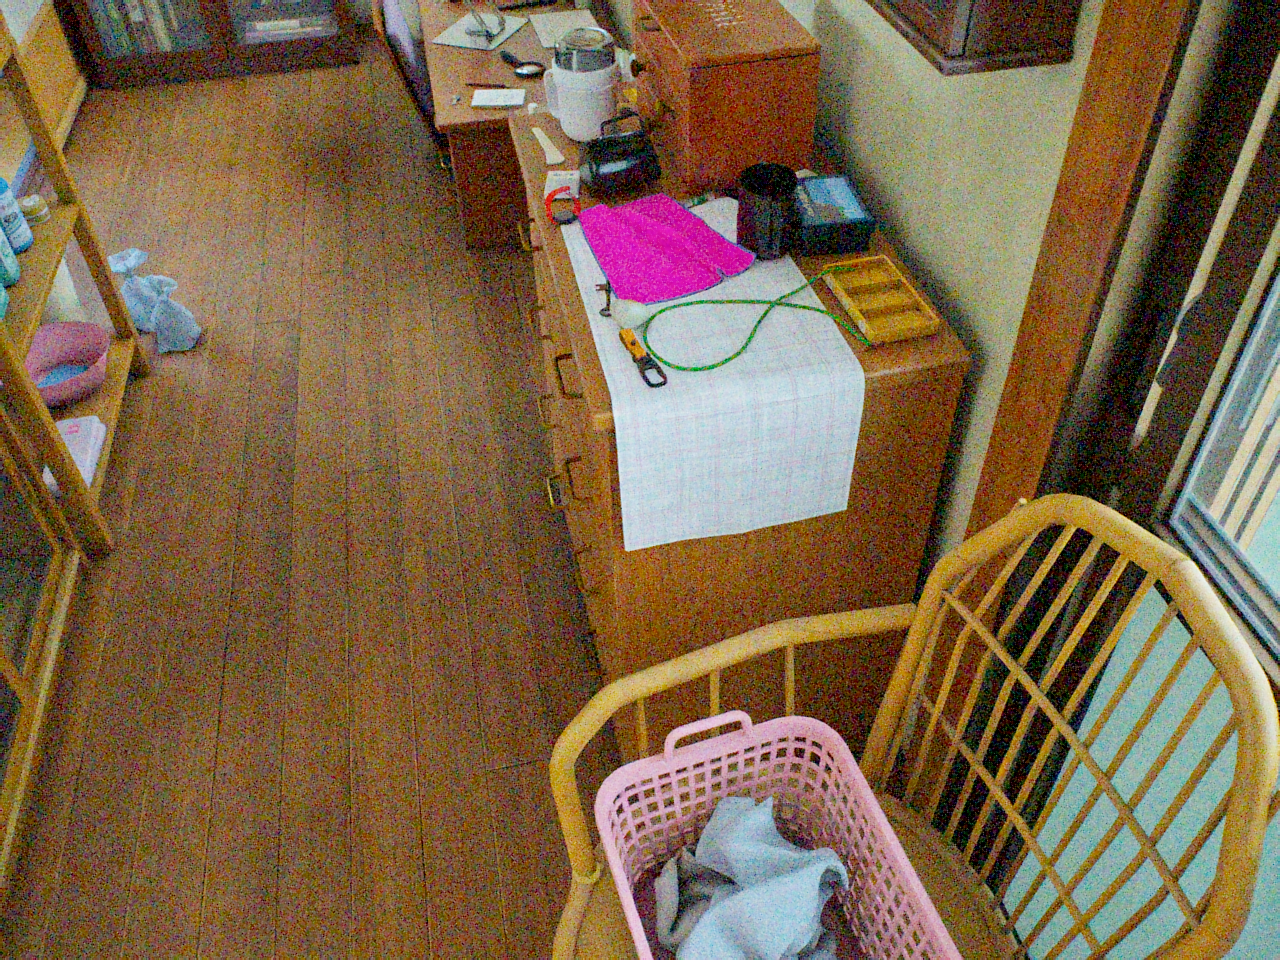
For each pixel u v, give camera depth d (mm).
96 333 2536
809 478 1358
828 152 1764
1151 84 923
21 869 1755
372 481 2428
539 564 2233
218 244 3205
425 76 3451
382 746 1915
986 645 1433
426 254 3143
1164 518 1044
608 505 1362
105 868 1754
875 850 1142
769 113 1551
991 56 1038
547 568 2224
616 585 1452
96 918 1692
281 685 2017
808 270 1449
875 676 1740
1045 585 1339
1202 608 885
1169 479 1004
